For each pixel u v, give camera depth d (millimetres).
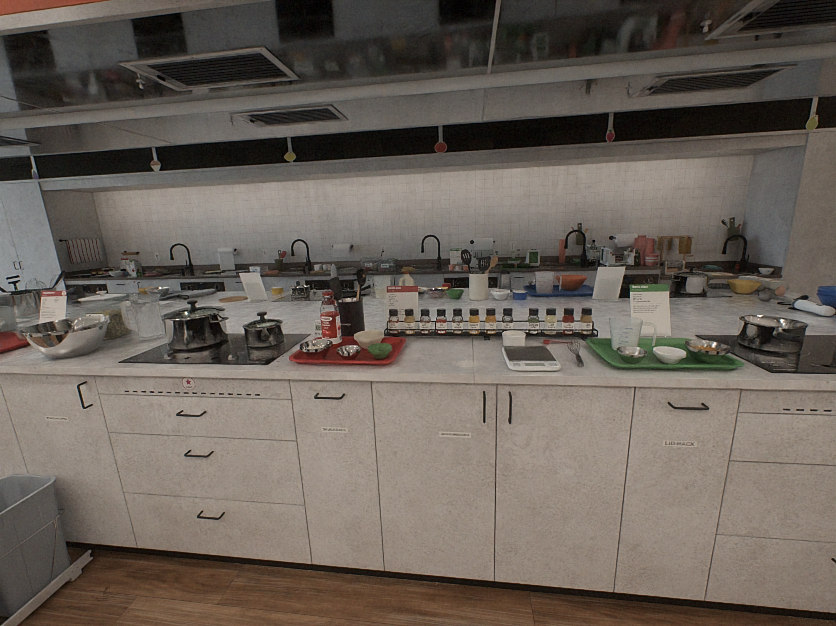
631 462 1214
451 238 4744
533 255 4197
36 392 1481
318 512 1432
